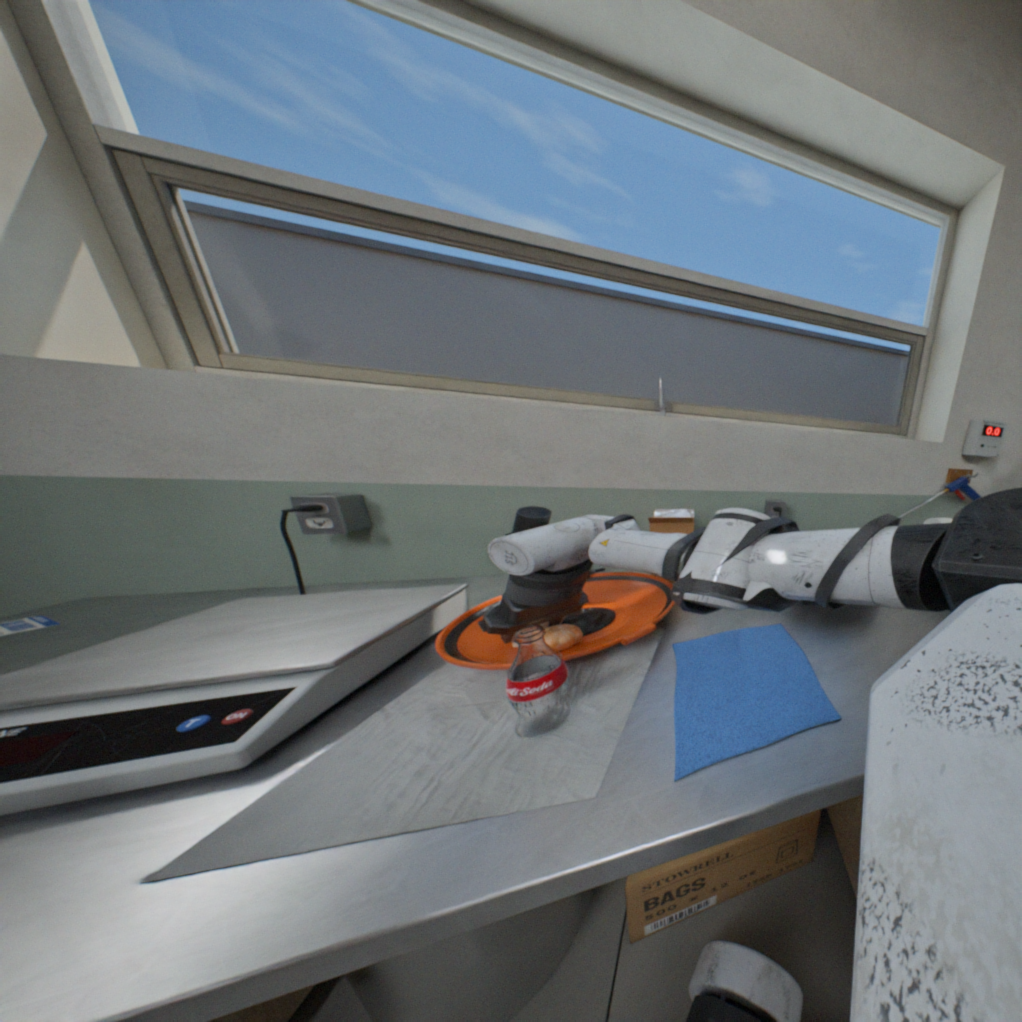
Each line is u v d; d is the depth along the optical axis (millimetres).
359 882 223
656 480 785
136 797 264
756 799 292
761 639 542
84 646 430
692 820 272
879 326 1015
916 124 738
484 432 651
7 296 458
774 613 637
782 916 662
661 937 623
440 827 257
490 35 604
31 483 493
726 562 284
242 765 285
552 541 361
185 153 534
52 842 233
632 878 572
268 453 563
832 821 769
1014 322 980
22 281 468
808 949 620
